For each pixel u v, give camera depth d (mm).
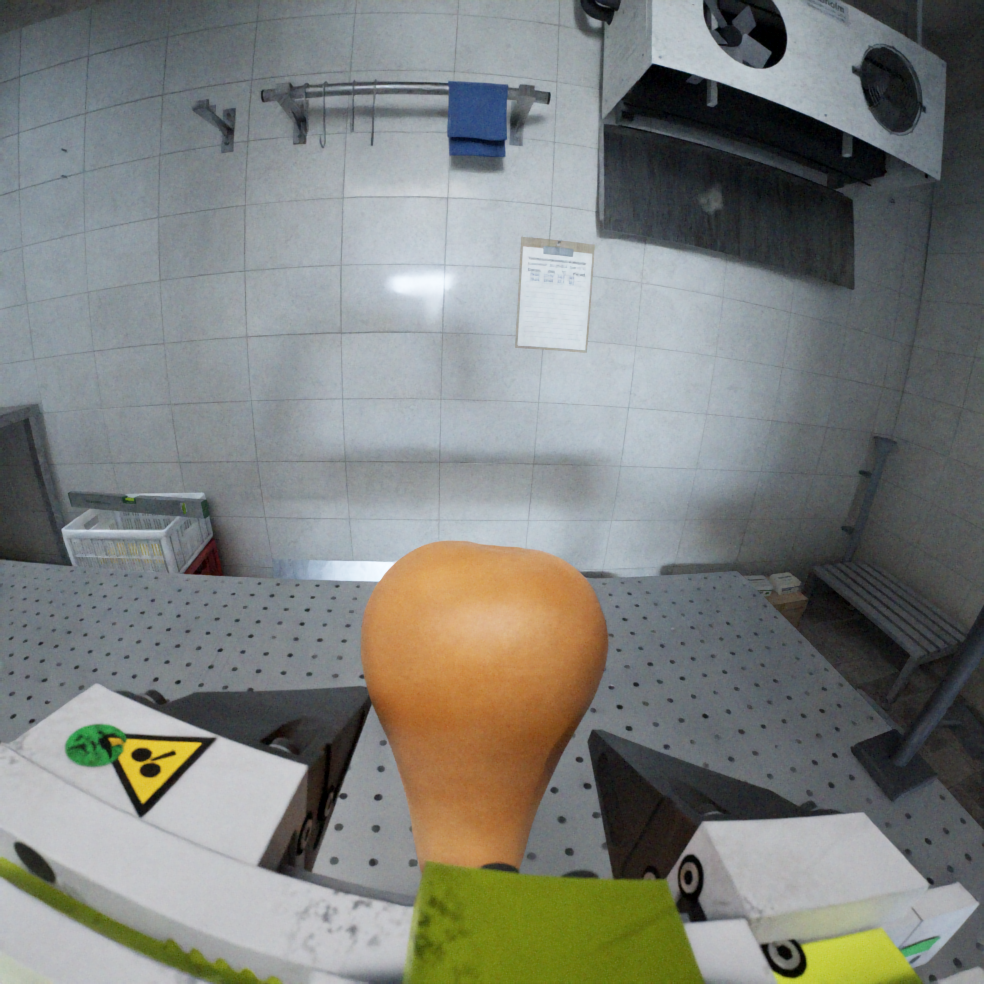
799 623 1621
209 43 849
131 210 1019
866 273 1268
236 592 490
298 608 475
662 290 1274
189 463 1354
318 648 418
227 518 1442
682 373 1383
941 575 1278
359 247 1163
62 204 964
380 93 876
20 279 1027
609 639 454
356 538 1511
